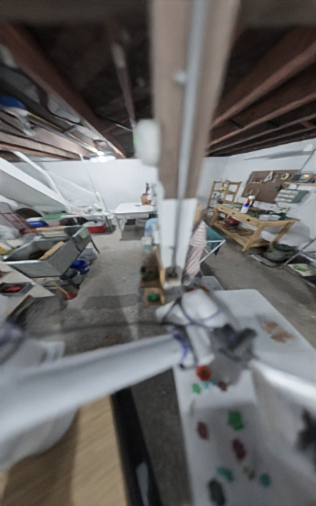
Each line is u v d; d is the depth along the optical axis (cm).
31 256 167.1
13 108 80.0
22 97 95.2
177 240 57.8
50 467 44.9
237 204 319.3
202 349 39.6
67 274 196.4
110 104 115.8
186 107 28.0
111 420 53.2
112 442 48.8
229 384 56.7
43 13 25.6
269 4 25.4
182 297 52.5
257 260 237.2
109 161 351.5
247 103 88.1
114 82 88.7
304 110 120.0
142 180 393.2
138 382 102.0
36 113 106.7
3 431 17.2
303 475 39.4
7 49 46.2
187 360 38.1
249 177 292.3
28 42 54.9
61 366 24.1
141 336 131.1
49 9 25.0
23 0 23.6
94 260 252.2
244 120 139.7
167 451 76.3
